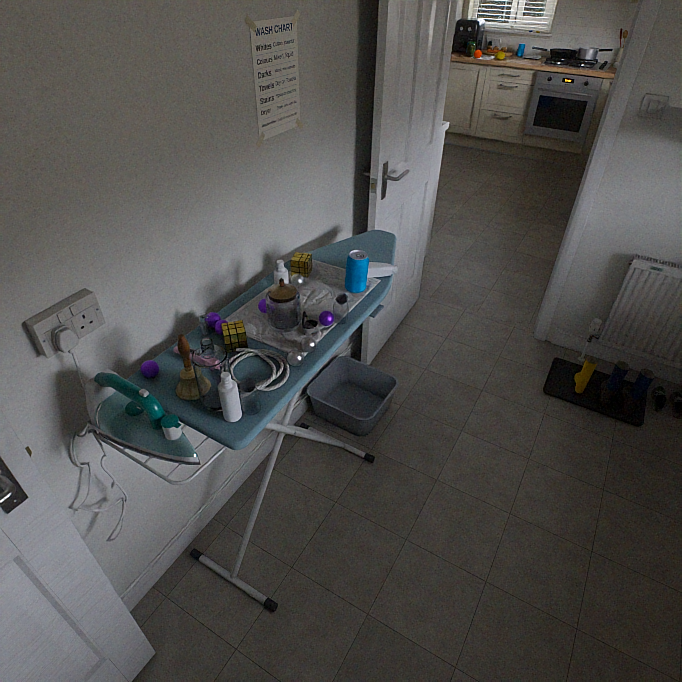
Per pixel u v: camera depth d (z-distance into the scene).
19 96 0.812
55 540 0.972
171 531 1.650
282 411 2.093
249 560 1.710
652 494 1.929
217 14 1.111
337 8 1.496
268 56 1.301
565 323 2.598
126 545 1.462
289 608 1.583
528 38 5.020
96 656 1.238
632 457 2.074
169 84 1.064
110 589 1.175
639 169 2.039
